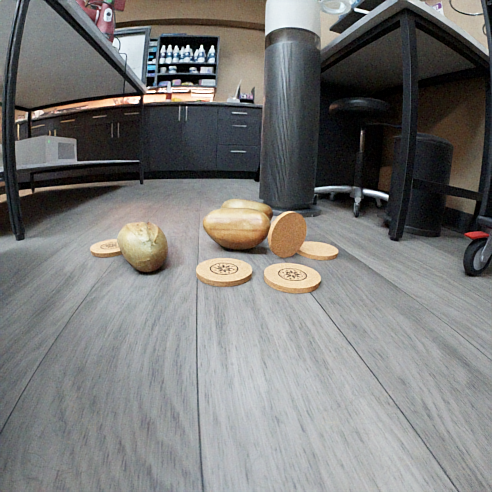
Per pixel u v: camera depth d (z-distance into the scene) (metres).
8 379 0.160
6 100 0.421
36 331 0.239
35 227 0.700
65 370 0.195
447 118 0.859
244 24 2.581
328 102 1.252
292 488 0.116
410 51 0.481
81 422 0.147
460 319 0.291
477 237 0.401
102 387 0.187
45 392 0.163
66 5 0.480
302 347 0.263
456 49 0.501
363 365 0.230
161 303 0.338
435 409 0.160
